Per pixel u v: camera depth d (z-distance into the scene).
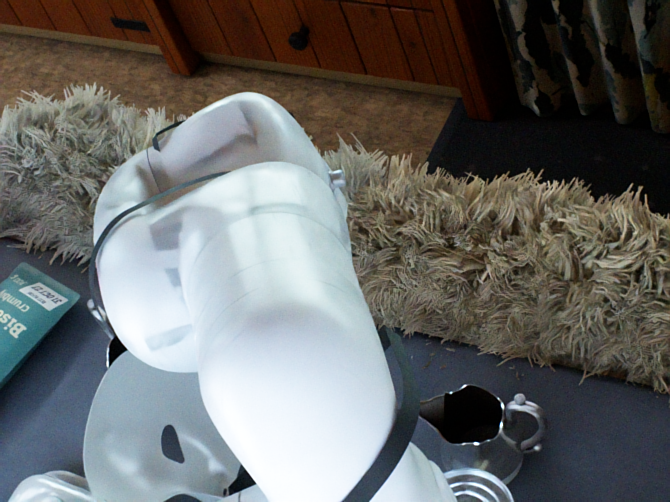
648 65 2.204
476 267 1.256
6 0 2.850
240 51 2.643
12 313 1.391
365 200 1.313
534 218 1.265
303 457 0.603
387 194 1.305
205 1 2.570
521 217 1.257
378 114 2.546
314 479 0.607
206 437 1.266
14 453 1.347
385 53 2.466
